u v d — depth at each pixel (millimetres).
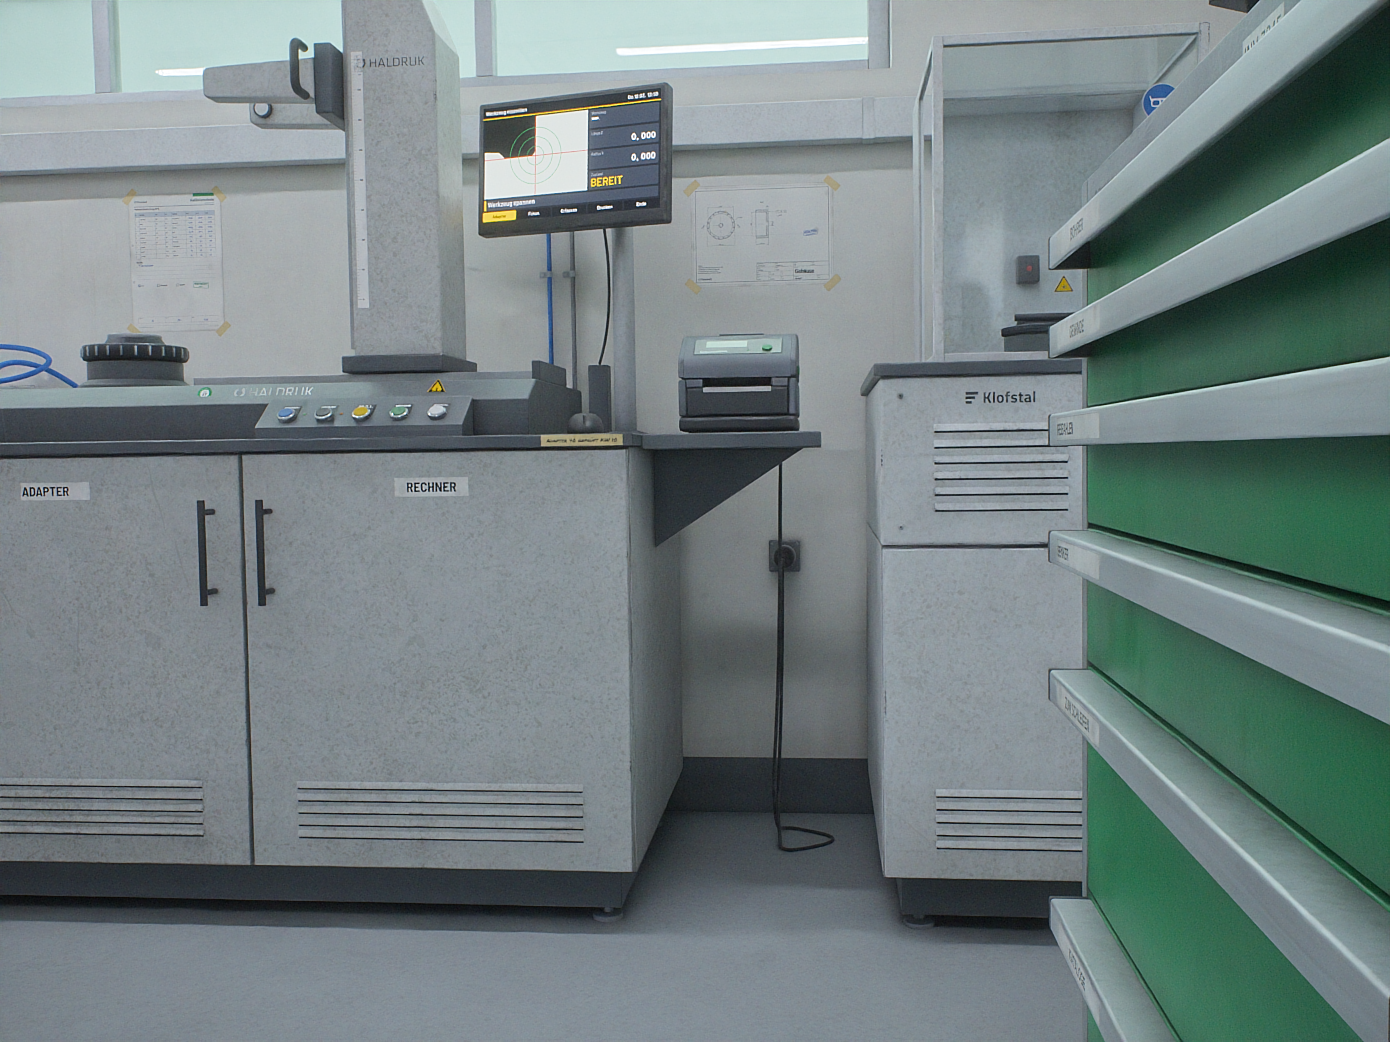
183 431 2069
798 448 2188
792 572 2619
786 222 2584
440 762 1990
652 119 2326
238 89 2147
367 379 2161
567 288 2638
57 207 2743
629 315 2461
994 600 1890
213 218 2708
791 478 2610
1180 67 2493
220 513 2007
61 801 2058
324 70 2133
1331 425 474
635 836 1986
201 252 2714
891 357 2577
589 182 2367
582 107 2375
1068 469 1870
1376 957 462
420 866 2002
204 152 2656
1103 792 1024
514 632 1968
